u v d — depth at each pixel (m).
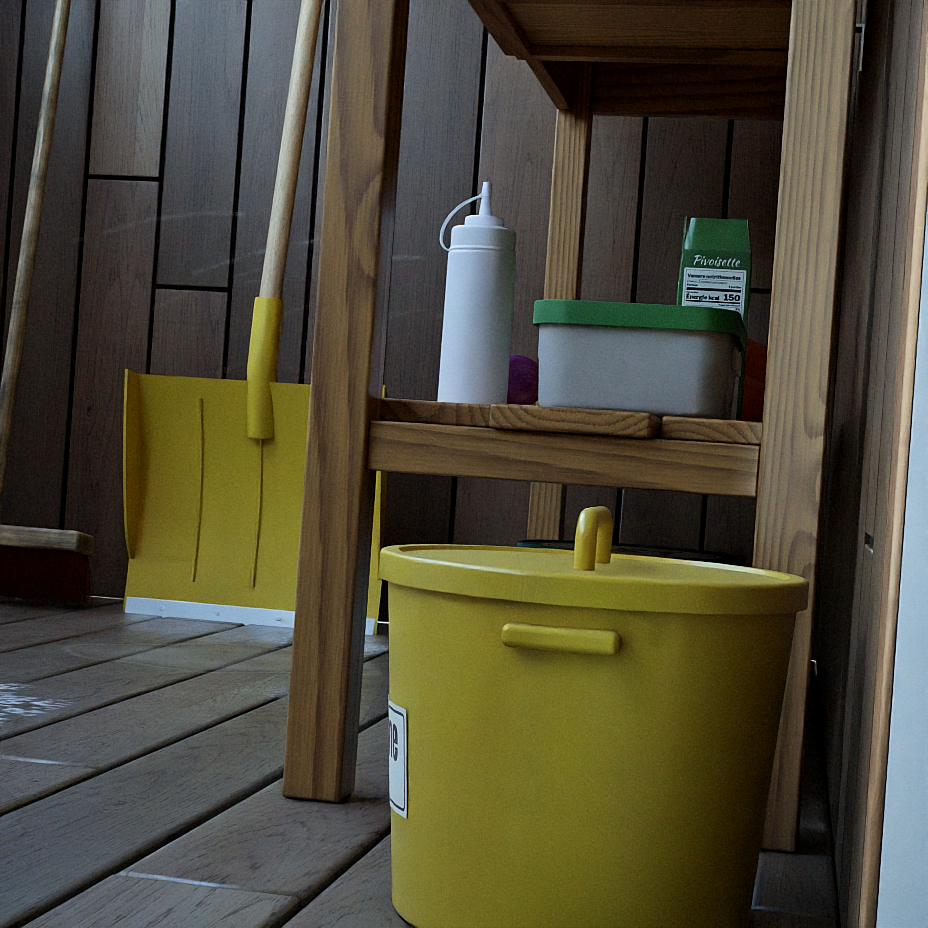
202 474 2.484
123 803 1.209
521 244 2.575
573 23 1.882
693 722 0.889
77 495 2.706
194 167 2.675
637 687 0.877
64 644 2.075
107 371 2.699
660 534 2.531
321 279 1.265
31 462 2.722
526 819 0.887
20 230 2.729
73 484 2.708
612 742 0.878
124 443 2.453
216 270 2.666
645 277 2.539
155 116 2.688
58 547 2.462
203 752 1.426
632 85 2.335
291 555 2.461
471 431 1.251
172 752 1.417
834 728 1.394
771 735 0.942
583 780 0.880
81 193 2.710
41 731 1.472
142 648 2.089
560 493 2.333
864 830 0.822
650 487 1.225
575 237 2.333
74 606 2.525
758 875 1.126
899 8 1.100
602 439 1.232
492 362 1.451
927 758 0.764
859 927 0.803
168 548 2.496
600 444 1.233
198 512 2.486
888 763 0.767
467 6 2.595
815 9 1.199
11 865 1.018
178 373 2.676
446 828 0.912
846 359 1.907
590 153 2.557
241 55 2.662
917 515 0.766
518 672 0.883
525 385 1.644
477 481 2.584
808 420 1.197
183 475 2.492
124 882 0.996
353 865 1.082
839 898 1.056
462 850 0.905
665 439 1.263
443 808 0.913
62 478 2.711
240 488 2.476
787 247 1.201
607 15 1.839
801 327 1.199
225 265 2.664
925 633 0.764
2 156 2.737
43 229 2.722
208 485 2.485
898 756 0.766
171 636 2.234
